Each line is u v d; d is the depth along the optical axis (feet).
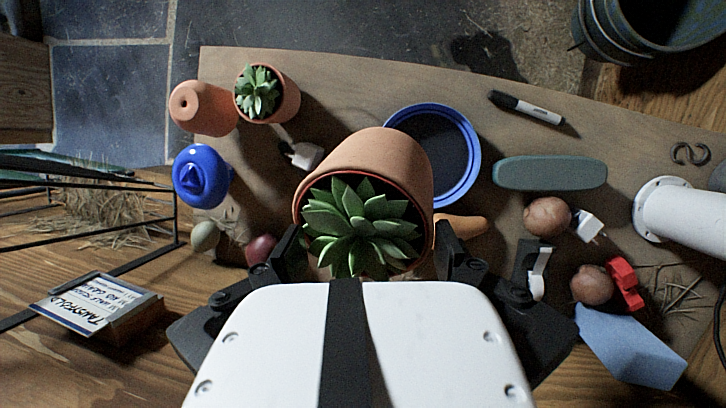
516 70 3.770
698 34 1.688
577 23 2.206
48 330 1.081
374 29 3.985
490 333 0.270
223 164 1.581
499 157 1.543
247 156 1.818
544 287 1.530
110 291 1.237
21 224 1.919
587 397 1.237
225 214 1.956
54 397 0.829
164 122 4.994
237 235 1.979
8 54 4.534
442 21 3.790
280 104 1.379
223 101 1.468
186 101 1.380
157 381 1.004
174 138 5.034
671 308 1.539
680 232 1.172
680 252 1.452
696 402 1.495
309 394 0.212
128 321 1.131
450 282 0.349
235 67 1.686
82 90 5.192
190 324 0.367
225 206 1.940
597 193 1.481
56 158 4.959
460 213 1.660
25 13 4.728
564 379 1.355
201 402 0.215
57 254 1.650
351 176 0.561
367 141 0.605
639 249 1.501
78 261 1.635
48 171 1.264
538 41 3.615
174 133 5.009
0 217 1.952
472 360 0.236
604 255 1.553
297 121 1.702
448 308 0.300
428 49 3.925
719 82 1.688
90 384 0.909
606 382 1.347
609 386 1.318
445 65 3.939
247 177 1.854
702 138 1.288
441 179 1.615
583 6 2.061
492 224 1.640
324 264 0.531
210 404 0.212
